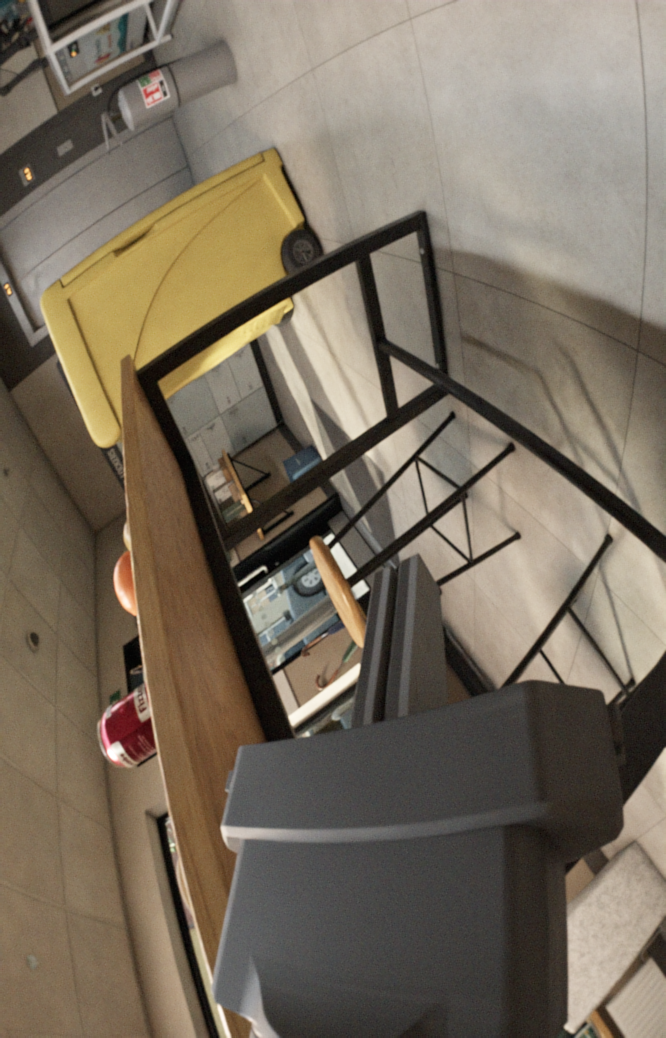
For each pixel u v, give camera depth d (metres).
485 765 0.074
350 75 1.056
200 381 4.096
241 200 1.782
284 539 3.703
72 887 1.712
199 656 0.448
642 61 0.383
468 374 1.289
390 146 1.087
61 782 2.132
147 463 0.649
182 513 0.803
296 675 2.786
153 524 0.513
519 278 0.904
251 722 0.543
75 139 2.942
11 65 2.325
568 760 0.067
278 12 1.157
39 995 1.077
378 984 0.060
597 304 0.723
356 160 1.277
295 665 2.837
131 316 1.697
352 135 1.220
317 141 1.430
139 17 2.224
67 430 4.087
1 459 3.044
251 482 4.308
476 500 1.579
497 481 1.387
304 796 0.097
